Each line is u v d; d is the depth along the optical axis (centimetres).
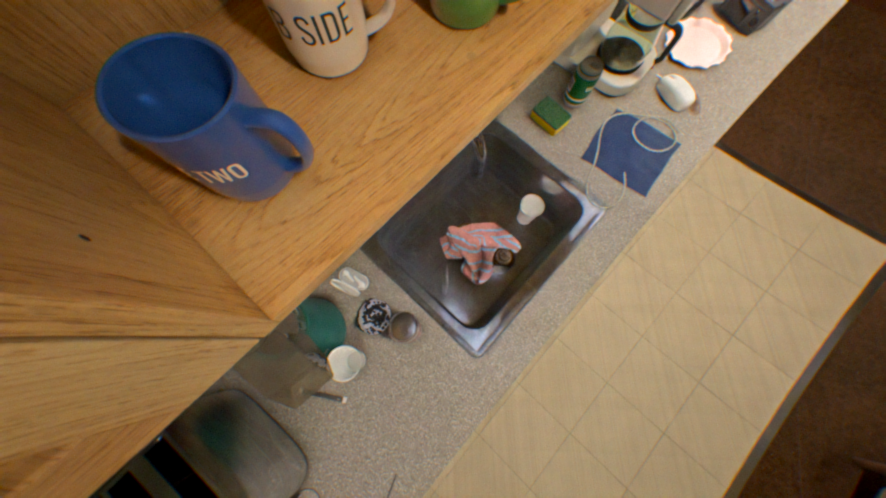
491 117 33.1
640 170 89.0
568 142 91.6
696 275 174.3
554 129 89.6
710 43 99.9
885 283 173.5
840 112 199.4
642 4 73.9
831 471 152.0
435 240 101.8
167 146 20.7
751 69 97.4
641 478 149.9
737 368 162.3
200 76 25.1
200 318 19.5
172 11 33.0
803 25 101.0
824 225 181.6
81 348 14.9
